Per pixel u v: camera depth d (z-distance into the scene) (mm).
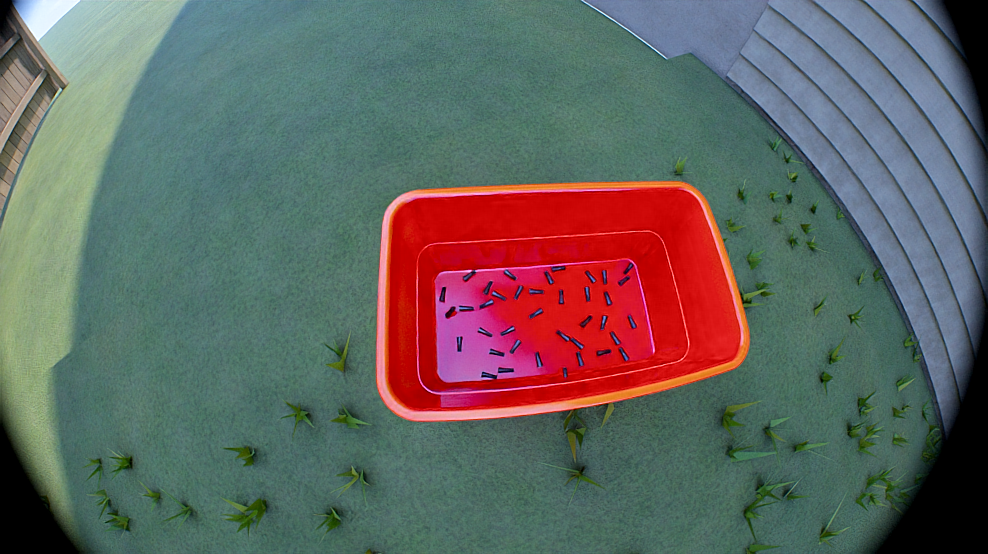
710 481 431
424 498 447
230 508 390
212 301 600
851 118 589
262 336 573
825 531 284
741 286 588
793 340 554
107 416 419
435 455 486
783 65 752
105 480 329
